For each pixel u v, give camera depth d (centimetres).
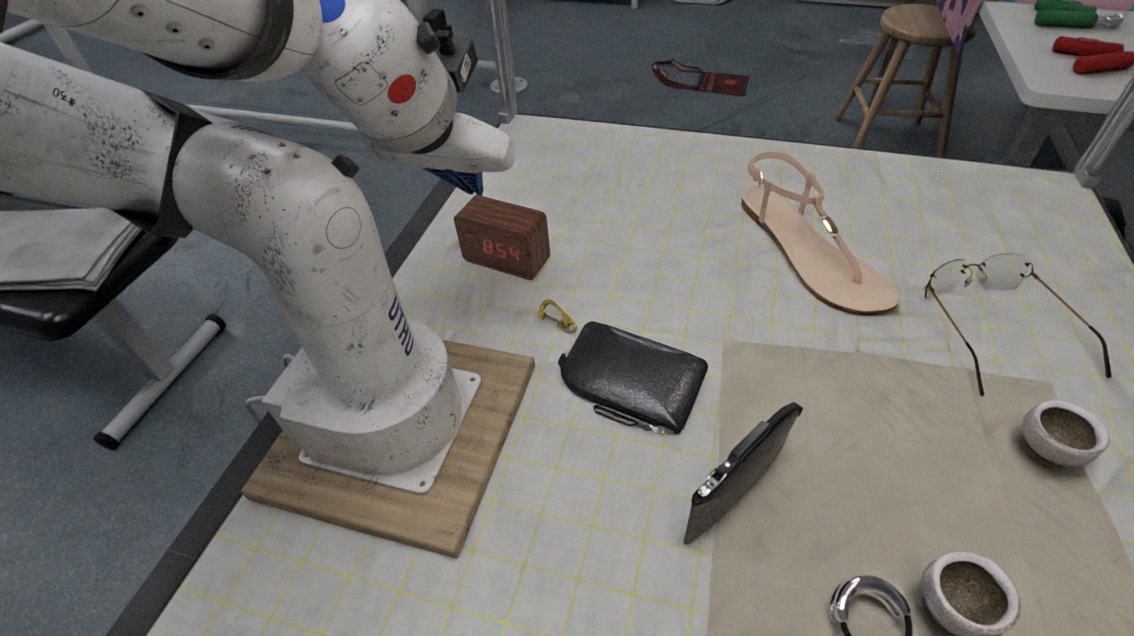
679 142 89.8
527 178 84.8
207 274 184.9
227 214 34.9
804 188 80.5
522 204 80.5
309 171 34.4
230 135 36.7
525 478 52.4
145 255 124.6
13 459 140.6
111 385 155.4
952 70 189.1
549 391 58.8
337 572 47.3
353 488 50.6
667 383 56.3
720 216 77.0
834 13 309.6
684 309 65.8
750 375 59.1
